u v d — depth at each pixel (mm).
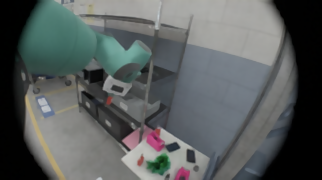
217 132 1100
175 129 1390
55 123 1499
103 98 1277
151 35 1281
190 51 1079
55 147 1202
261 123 334
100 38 375
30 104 1688
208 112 1111
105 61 388
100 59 396
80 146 1294
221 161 524
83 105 1706
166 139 838
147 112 1074
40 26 112
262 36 744
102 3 1634
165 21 1149
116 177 1076
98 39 367
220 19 877
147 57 458
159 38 1233
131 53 410
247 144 370
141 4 1260
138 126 1000
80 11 2047
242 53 847
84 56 190
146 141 786
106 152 1297
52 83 2375
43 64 138
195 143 1273
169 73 1125
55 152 1150
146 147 755
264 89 373
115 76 395
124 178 1082
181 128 1336
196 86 1123
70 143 1297
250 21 765
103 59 389
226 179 441
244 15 777
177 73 1145
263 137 336
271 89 302
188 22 1026
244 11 770
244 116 932
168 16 1119
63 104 1873
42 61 133
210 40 959
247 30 791
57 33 133
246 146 373
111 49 388
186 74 1153
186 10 1009
